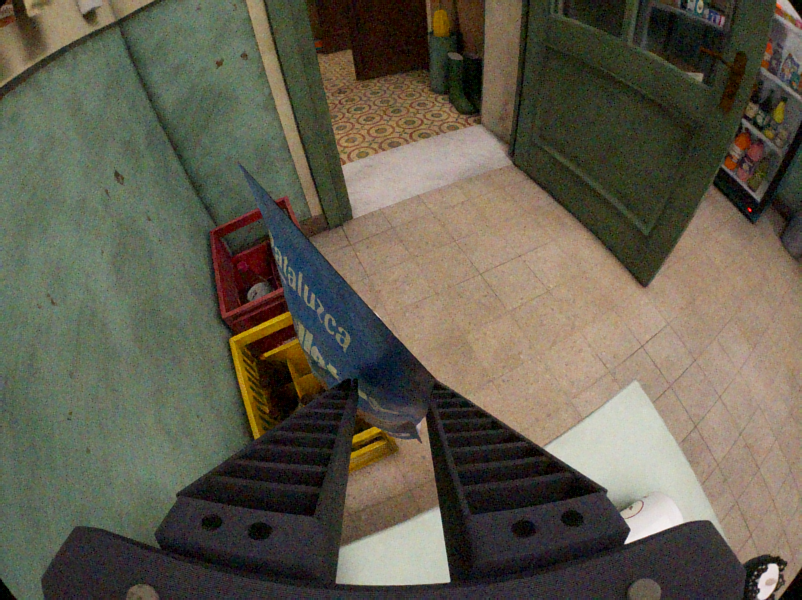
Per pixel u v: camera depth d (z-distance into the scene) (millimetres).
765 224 1449
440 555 278
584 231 1490
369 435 758
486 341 1234
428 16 2233
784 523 550
